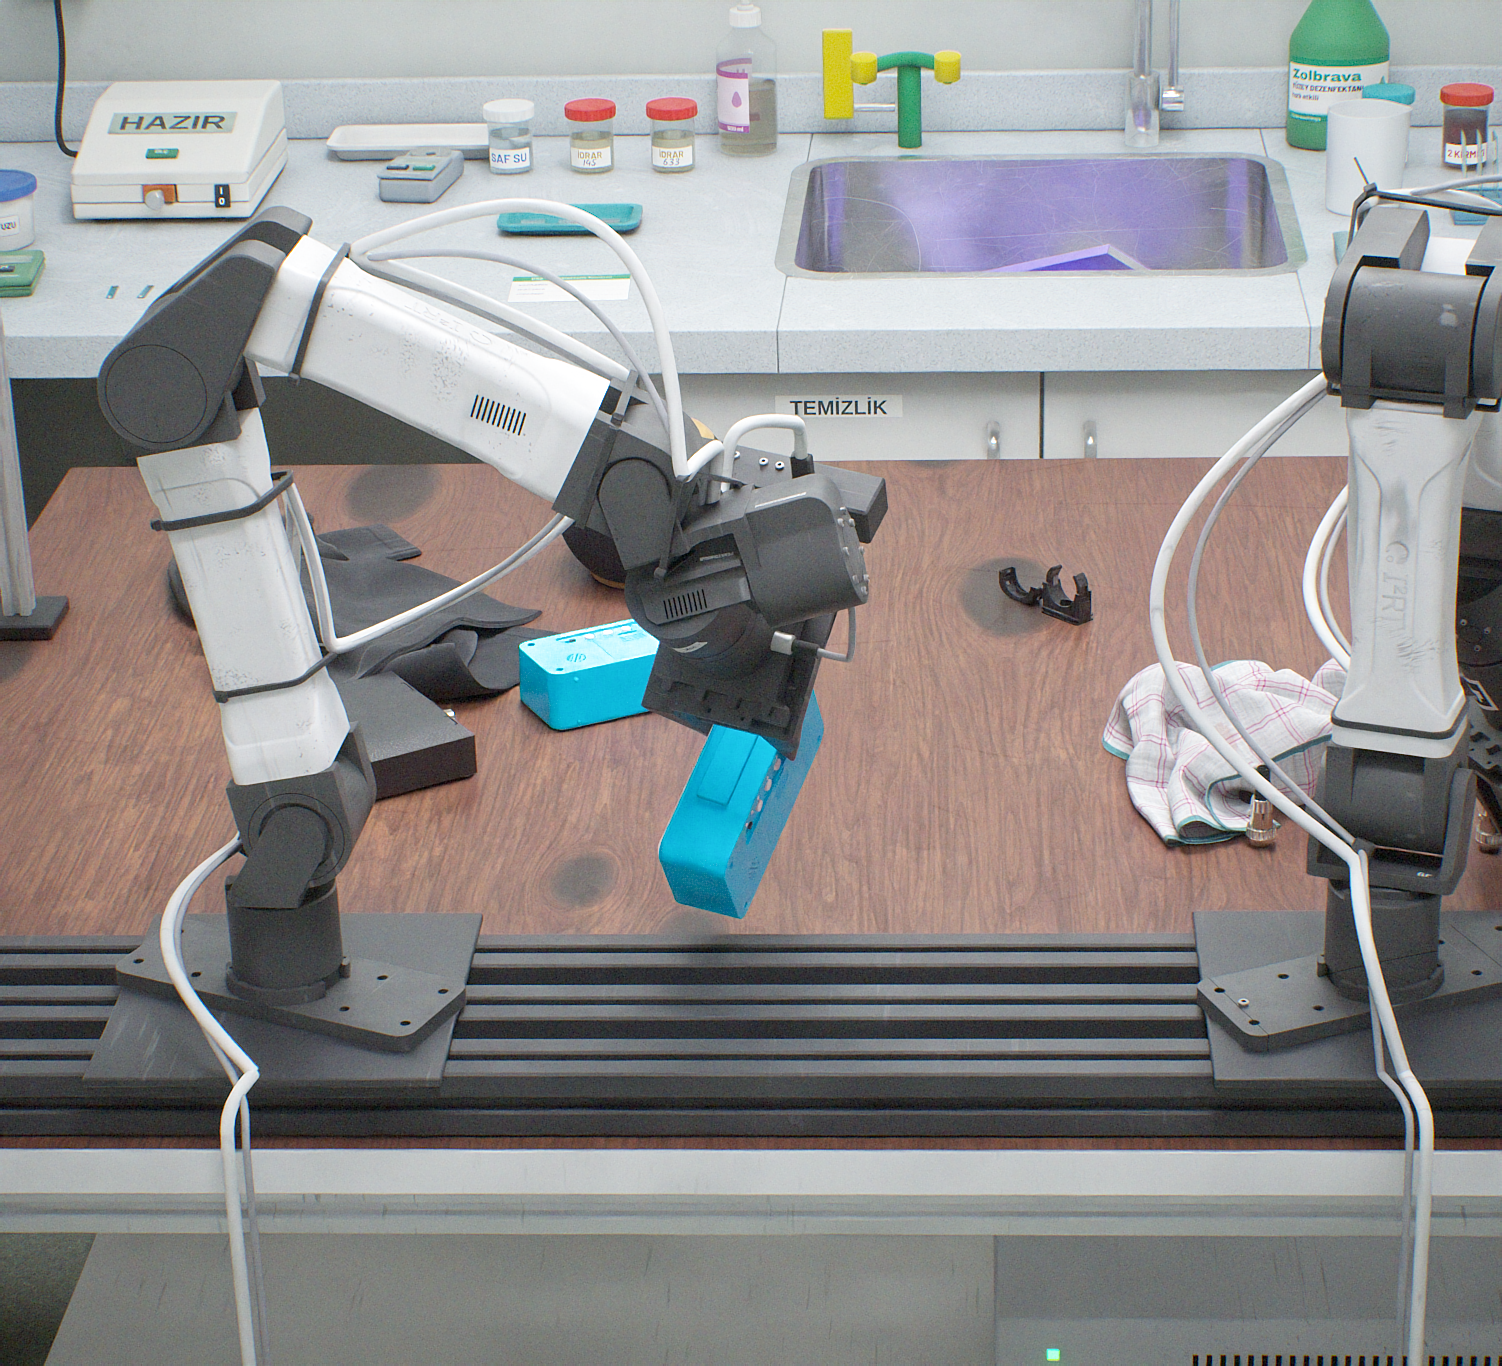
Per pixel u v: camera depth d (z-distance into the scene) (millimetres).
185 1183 1988
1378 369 1868
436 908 2237
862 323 3060
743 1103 1972
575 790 2389
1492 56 3587
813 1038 2017
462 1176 1977
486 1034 2026
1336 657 2021
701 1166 1967
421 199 3433
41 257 3254
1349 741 1951
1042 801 2354
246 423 1907
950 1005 2021
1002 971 2065
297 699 1942
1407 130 3298
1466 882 2231
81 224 3404
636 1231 1998
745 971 2074
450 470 2963
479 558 2780
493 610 2657
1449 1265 2649
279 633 1930
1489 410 1872
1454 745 1947
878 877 2259
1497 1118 1945
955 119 3617
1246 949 2059
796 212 3367
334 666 2540
